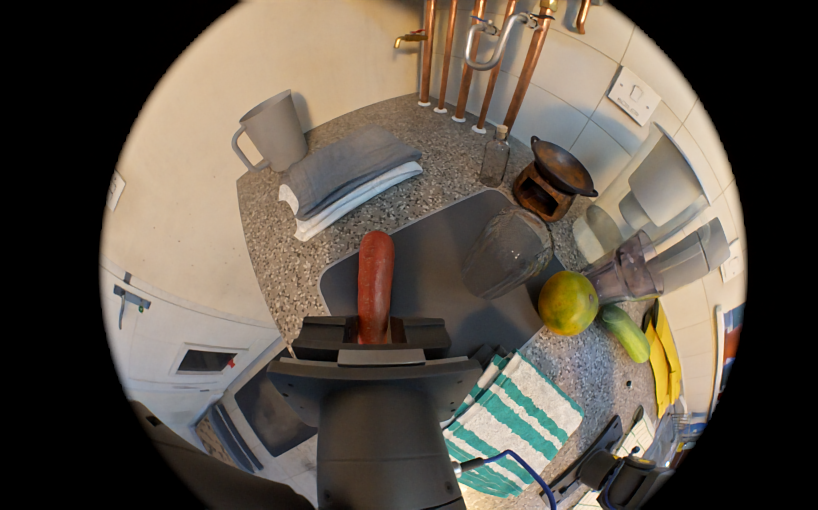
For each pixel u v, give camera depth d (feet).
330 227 0.800
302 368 0.206
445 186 0.922
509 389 0.449
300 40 0.447
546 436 0.383
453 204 0.862
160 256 0.543
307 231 0.755
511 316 0.682
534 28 0.282
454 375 0.254
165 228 0.521
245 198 0.869
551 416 0.404
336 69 0.843
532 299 0.710
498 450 0.380
